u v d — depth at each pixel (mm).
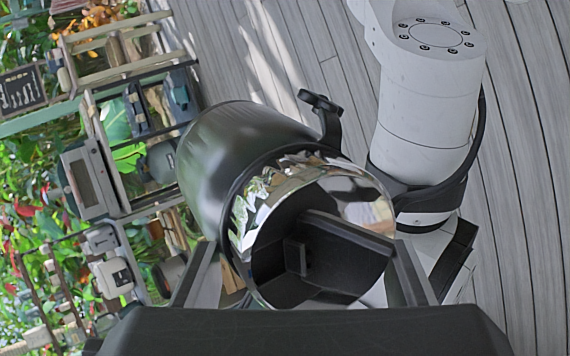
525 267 1408
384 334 107
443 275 303
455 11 268
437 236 324
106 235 3089
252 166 166
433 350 100
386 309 115
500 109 1334
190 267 167
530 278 1399
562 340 1306
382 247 163
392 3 260
